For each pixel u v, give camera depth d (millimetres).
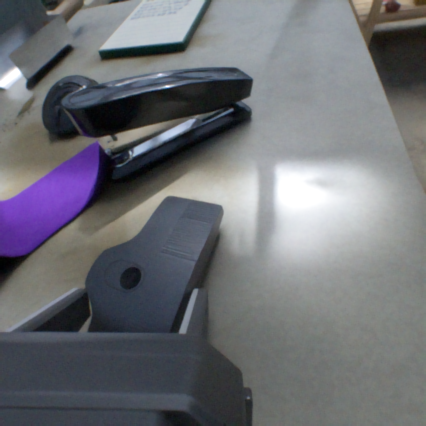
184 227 156
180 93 195
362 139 206
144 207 207
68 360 69
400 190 174
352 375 123
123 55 383
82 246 196
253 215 184
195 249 144
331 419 115
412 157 1119
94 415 56
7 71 407
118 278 140
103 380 62
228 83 211
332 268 153
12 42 413
